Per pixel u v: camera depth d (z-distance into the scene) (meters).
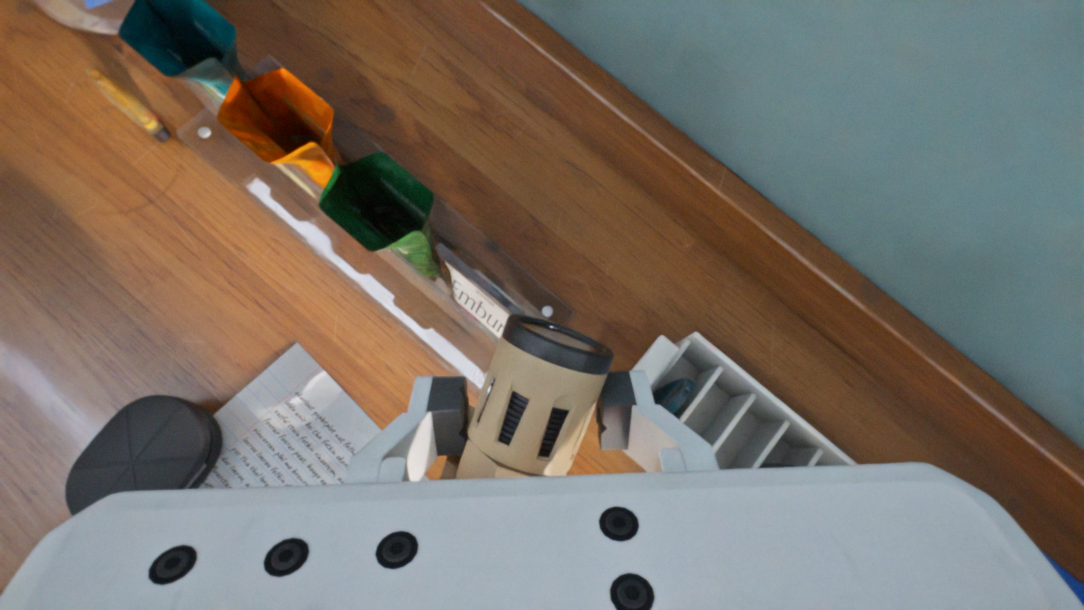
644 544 0.117
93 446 0.269
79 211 0.319
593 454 0.315
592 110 0.321
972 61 0.183
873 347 0.315
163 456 0.269
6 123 0.326
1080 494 0.292
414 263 0.290
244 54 0.349
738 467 0.303
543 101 0.349
